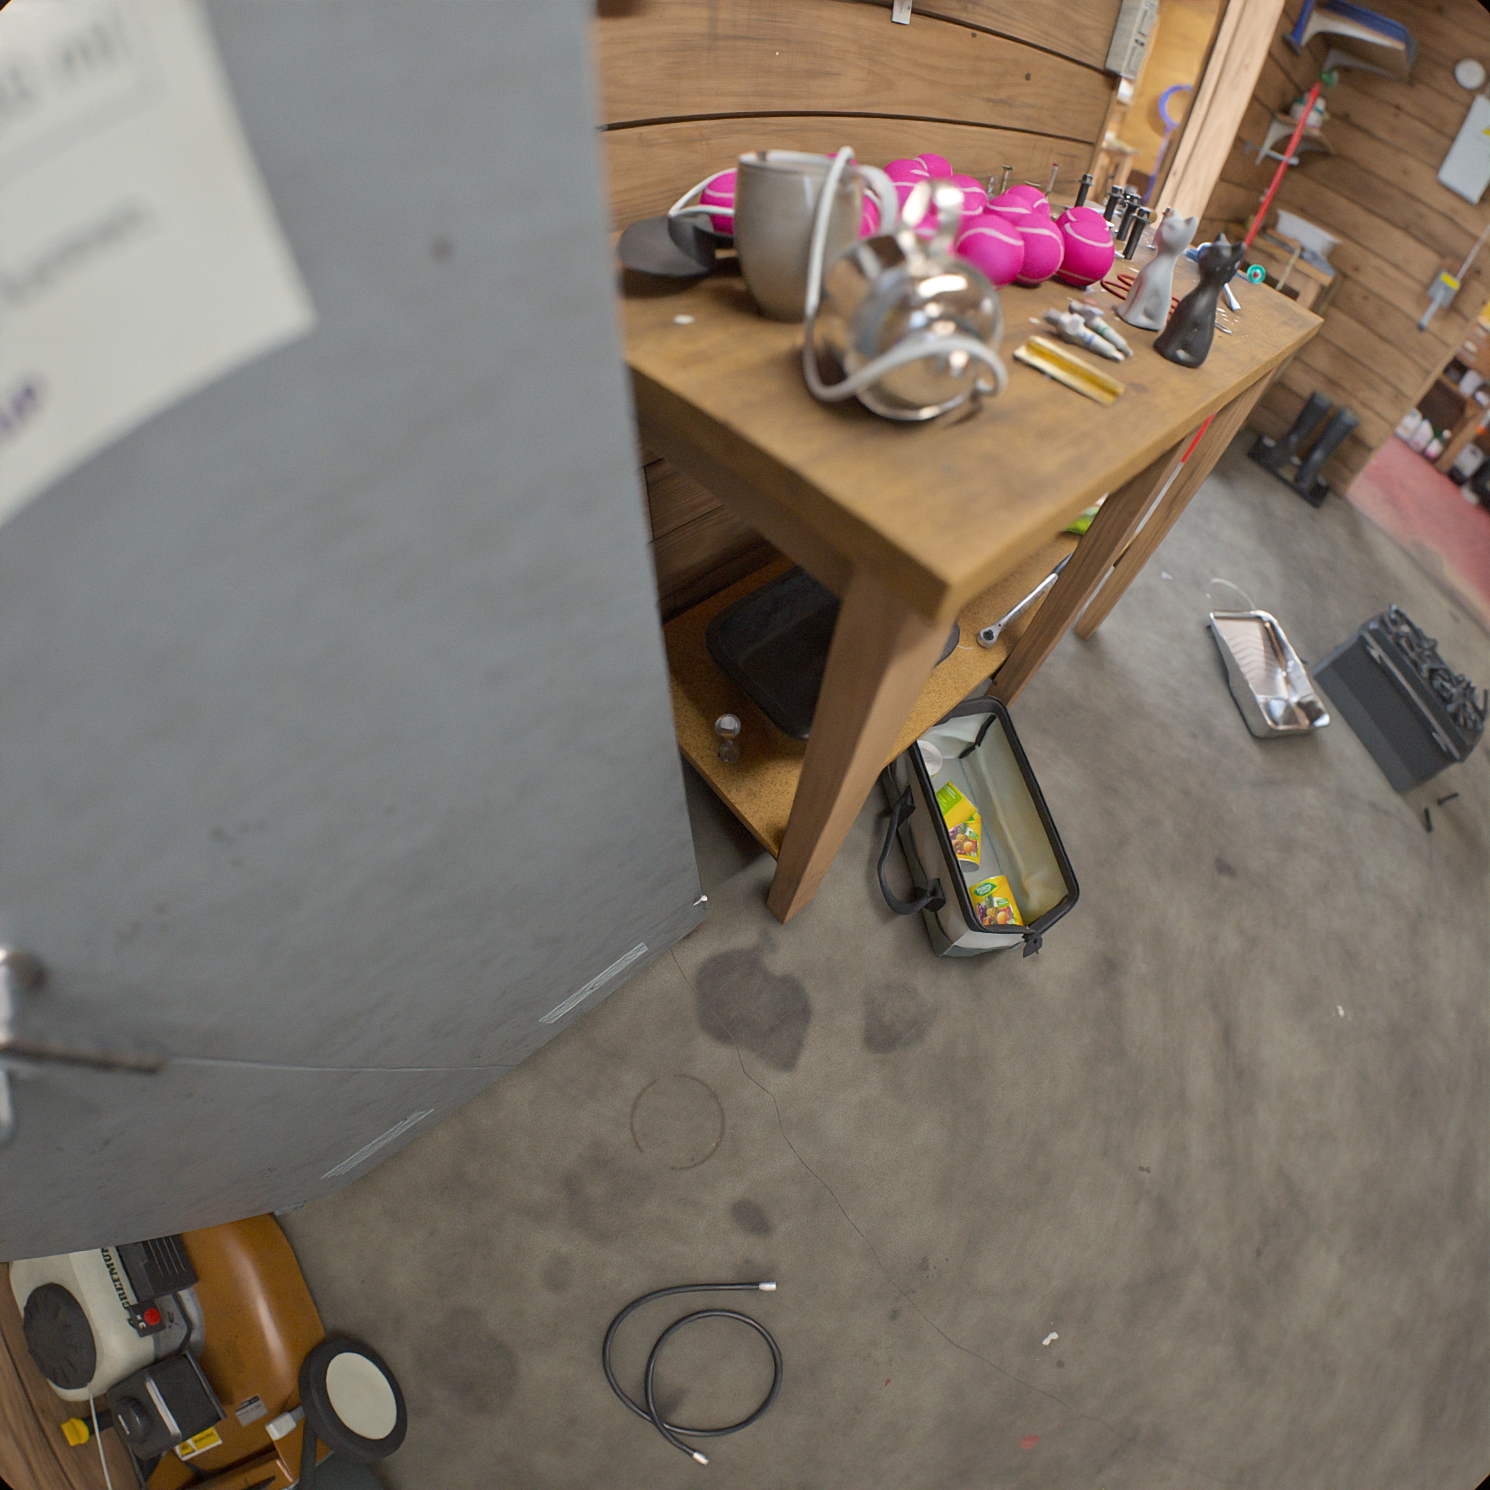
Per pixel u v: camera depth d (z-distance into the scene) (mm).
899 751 860
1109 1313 675
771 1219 781
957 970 984
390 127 88
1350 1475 389
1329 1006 915
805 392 310
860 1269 741
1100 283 486
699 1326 693
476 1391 610
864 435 289
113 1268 416
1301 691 1280
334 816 236
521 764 312
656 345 339
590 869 481
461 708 251
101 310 73
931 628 348
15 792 116
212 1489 307
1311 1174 750
